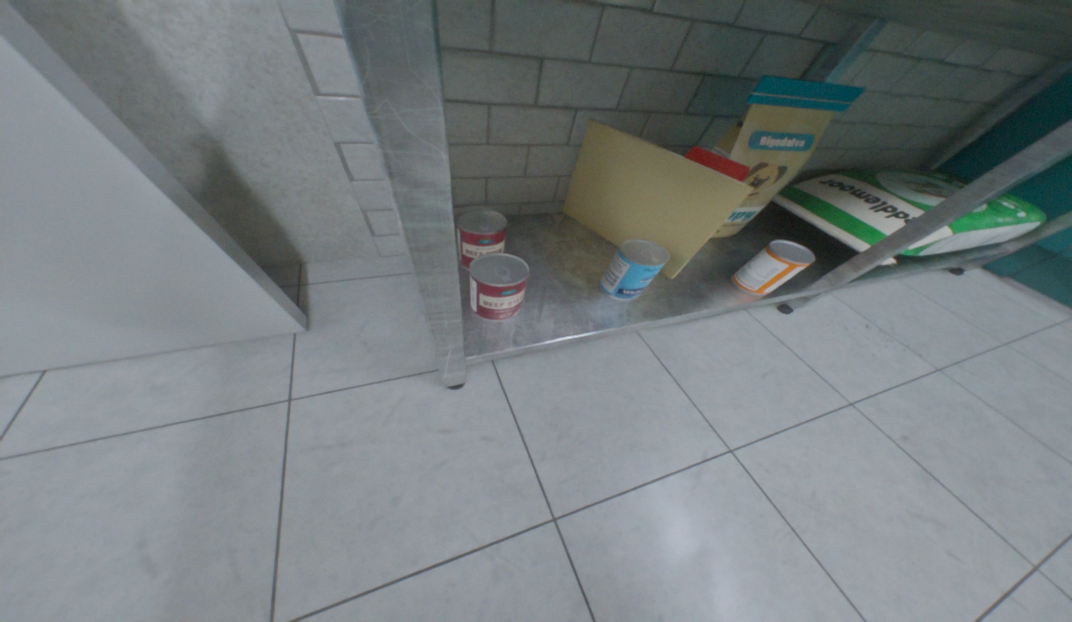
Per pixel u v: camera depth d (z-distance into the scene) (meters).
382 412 0.491
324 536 0.380
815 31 0.567
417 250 0.225
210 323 0.478
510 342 0.460
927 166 1.031
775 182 0.615
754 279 0.591
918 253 0.752
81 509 0.369
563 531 0.415
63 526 0.357
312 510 0.396
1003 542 0.476
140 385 0.473
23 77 0.219
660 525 0.434
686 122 0.657
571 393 0.556
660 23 0.484
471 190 0.648
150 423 0.440
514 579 0.376
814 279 0.680
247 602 0.335
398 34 0.122
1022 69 0.818
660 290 0.587
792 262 0.534
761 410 0.582
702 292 0.599
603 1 0.441
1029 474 0.562
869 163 0.993
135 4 0.331
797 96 0.502
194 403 0.465
